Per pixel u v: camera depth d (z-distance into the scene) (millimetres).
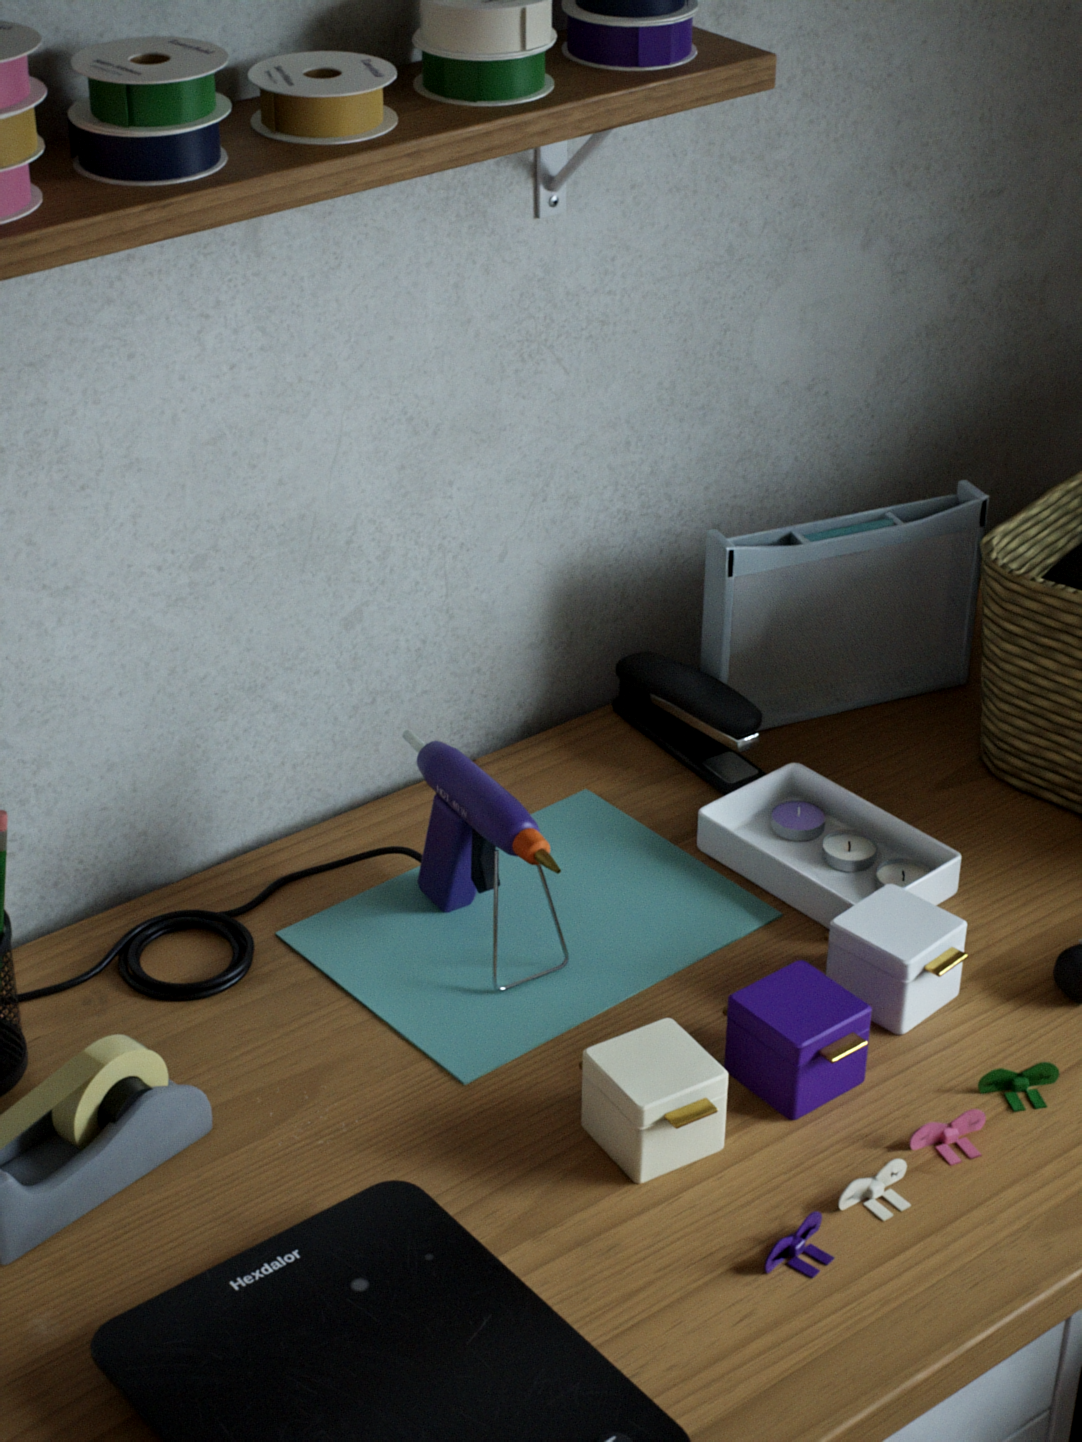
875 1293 1284
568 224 1601
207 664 1565
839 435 1859
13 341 1379
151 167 1278
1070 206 1918
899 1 1706
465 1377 1203
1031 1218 1332
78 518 1456
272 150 1328
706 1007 1488
